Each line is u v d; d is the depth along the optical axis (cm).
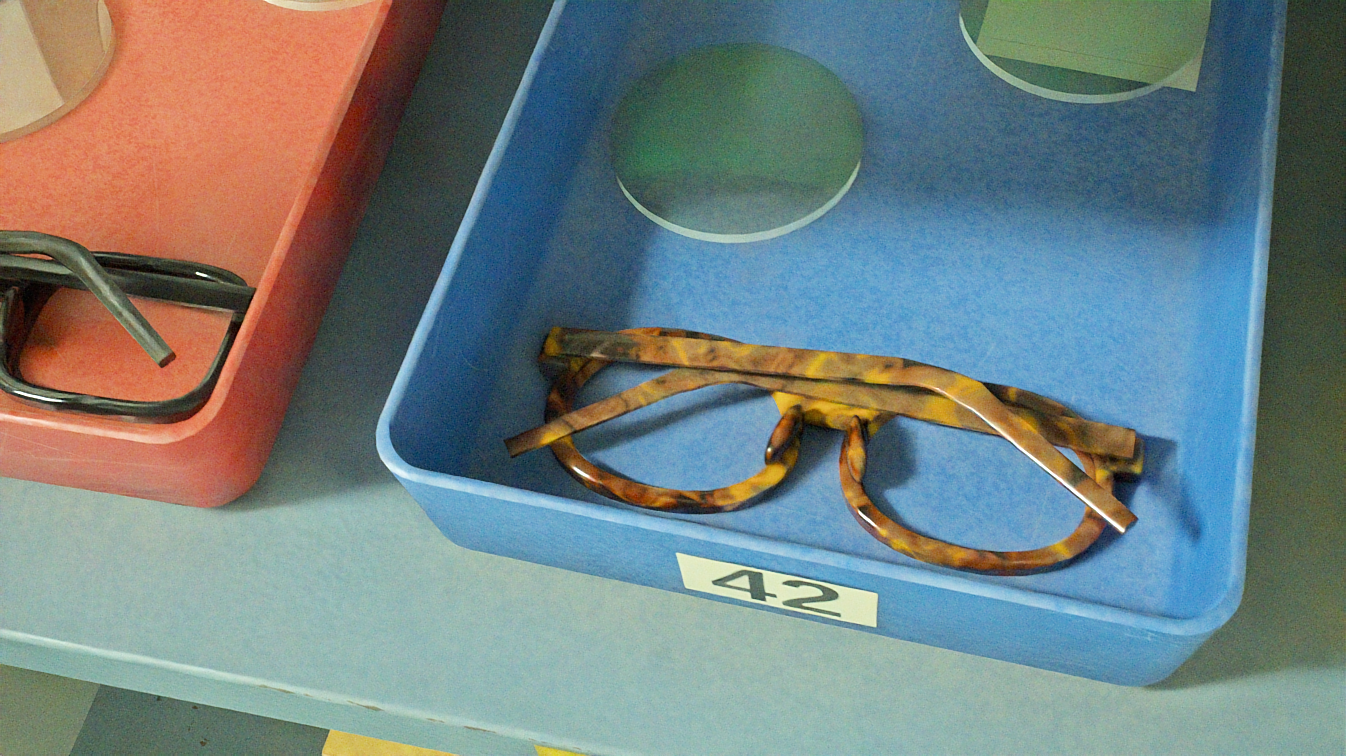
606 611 33.6
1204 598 29.9
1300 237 37.7
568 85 38.8
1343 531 33.4
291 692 33.3
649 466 35.1
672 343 34.9
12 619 34.6
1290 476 34.2
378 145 39.6
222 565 34.9
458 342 34.4
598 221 39.0
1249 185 34.4
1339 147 39.1
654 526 30.0
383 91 39.2
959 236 37.9
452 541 34.0
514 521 31.6
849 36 41.9
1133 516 30.3
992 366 35.9
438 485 30.9
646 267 38.1
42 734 93.6
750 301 37.3
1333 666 31.8
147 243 39.7
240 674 33.5
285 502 35.7
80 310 38.7
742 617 33.3
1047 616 28.9
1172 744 31.2
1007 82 40.5
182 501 34.9
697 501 33.9
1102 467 33.6
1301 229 37.8
